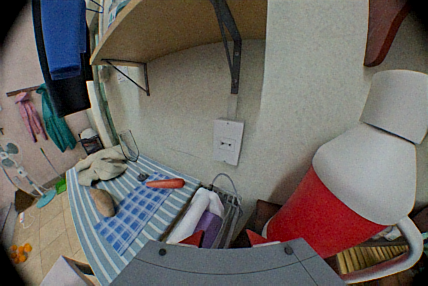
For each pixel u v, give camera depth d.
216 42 0.184
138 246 0.168
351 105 0.129
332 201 0.074
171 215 0.262
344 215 0.059
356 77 0.103
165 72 0.271
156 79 0.295
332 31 0.088
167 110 0.334
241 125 0.220
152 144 0.472
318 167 0.103
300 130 0.202
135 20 0.082
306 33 0.113
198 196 0.234
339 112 0.147
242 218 0.451
